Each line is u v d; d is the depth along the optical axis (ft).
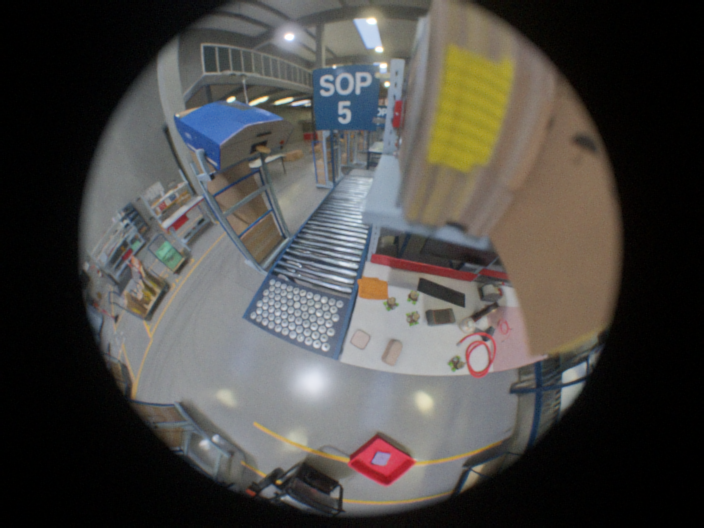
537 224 0.312
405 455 1.452
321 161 11.520
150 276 4.004
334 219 5.259
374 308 2.946
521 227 0.405
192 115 1.499
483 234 0.618
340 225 4.859
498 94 0.183
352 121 1.653
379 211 0.760
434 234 0.758
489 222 0.556
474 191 0.494
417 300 2.933
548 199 0.246
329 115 1.634
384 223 0.804
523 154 0.283
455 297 2.981
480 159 0.390
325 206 5.815
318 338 2.510
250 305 2.853
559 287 0.179
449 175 0.482
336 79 1.211
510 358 1.666
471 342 2.208
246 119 1.917
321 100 1.471
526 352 1.585
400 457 1.545
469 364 1.820
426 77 0.341
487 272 2.846
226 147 1.887
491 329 2.137
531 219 0.345
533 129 0.191
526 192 0.364
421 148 0.473
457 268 5.293
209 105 1.709
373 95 1.315
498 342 2.037
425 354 2.204
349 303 3.063
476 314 2.458
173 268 5.584
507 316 2.425
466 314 2.685
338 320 2.791
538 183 0.287
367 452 1.828
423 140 0.444
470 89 0.220
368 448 1.793
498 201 0.469
